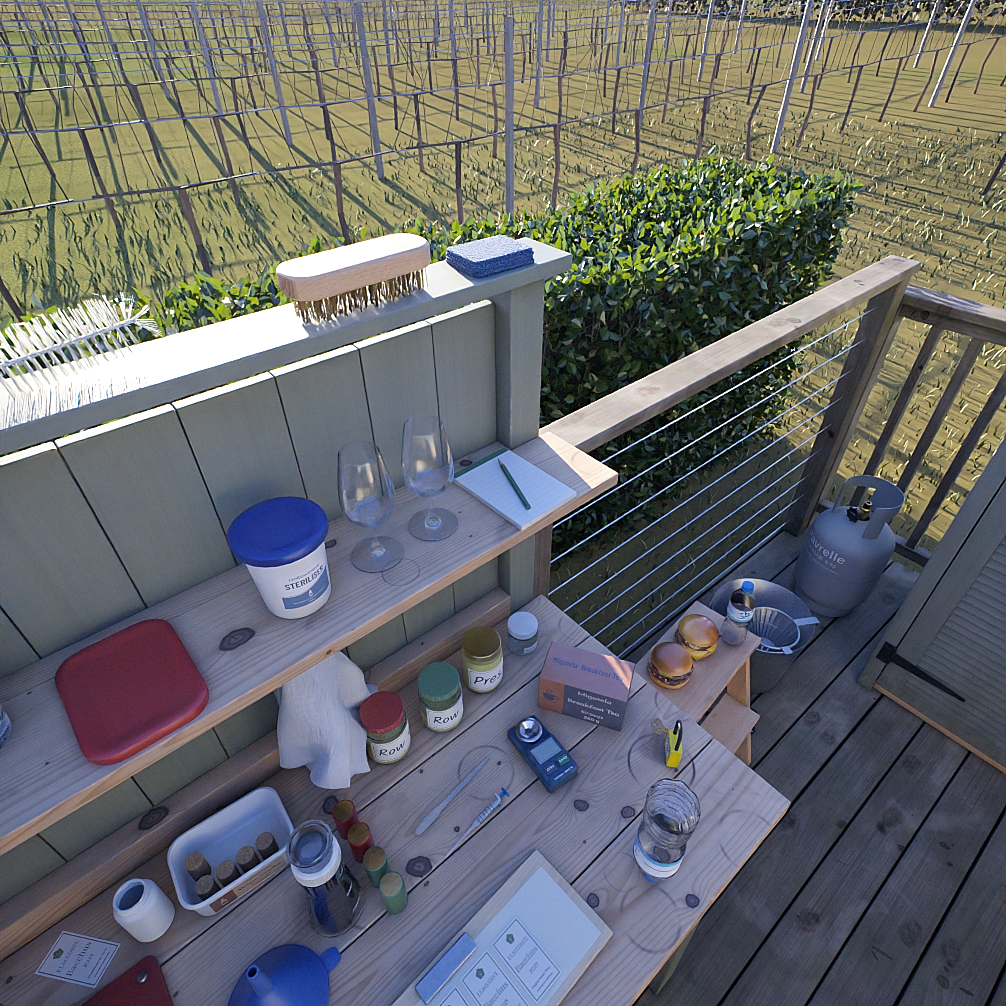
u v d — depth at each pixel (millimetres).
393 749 958
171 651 668
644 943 809
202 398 655
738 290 2307
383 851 838
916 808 1802
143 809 881
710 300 2391
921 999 1482
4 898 803
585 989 774
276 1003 717
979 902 1631
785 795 1824
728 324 2451
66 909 833
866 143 8435
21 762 591
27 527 604
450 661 1130
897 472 3045
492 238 802
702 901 845
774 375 2969
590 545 2622
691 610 1715
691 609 1718
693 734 1024
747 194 2650
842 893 1638
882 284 1838
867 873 1674
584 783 962
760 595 2131
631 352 2319
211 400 657
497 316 855
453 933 817
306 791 954
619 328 1997
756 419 3340
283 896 849
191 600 737
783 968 1518
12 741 607
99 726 607
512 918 821
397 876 815
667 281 1992
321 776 836
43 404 529
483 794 949
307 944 809
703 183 2863
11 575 616
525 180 7150
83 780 577
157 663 660
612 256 2065
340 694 896
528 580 1199
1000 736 1821
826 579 2204
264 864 828
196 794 901
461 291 724
